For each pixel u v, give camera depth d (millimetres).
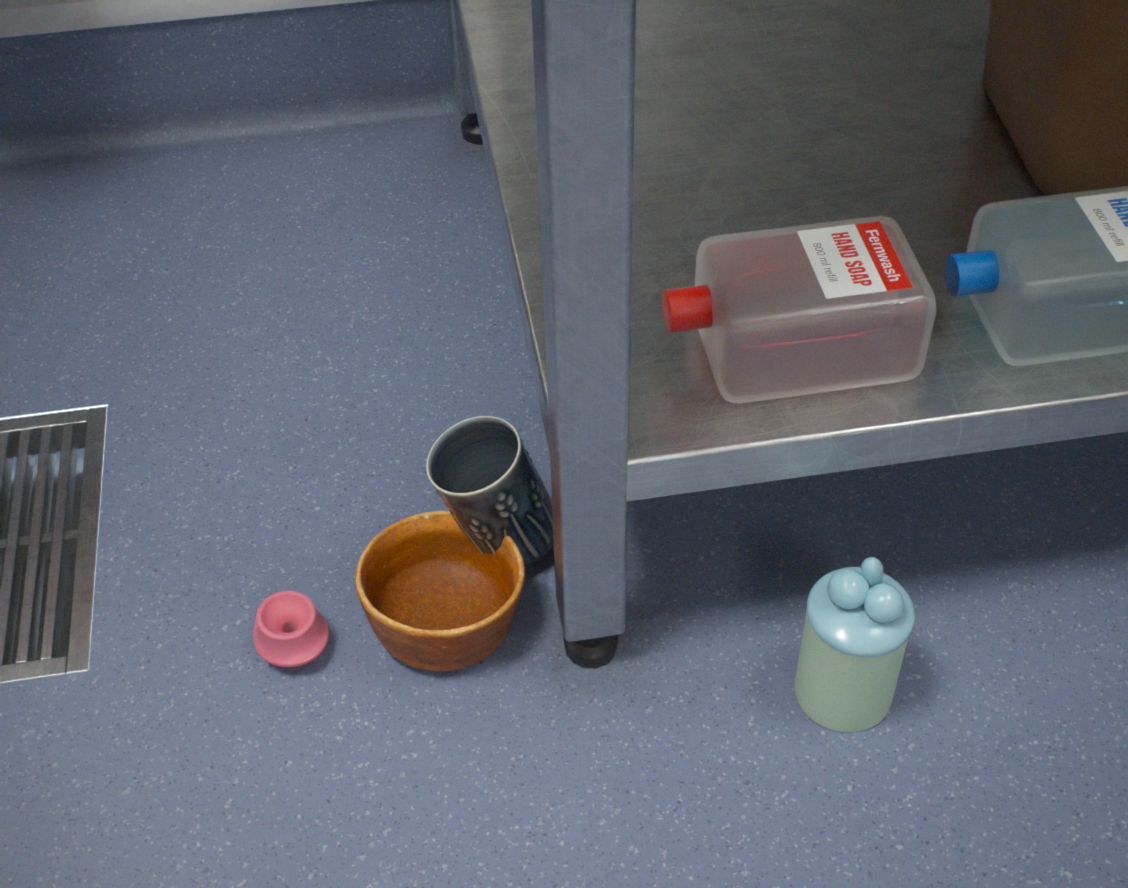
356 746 921
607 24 611
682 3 1151
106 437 1109
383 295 1217
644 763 910
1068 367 863
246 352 1172
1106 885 851
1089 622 980
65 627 1040
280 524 1047
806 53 1099
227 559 1026
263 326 1193
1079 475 1070
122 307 1211
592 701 942
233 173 1336
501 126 1039
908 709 935
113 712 940
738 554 1023
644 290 915
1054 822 879
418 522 984
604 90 634
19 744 925
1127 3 839
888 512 1048
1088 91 892
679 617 987
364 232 1275
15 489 1074
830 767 907
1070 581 1004
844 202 974
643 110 1050
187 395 1139
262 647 951
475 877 859
